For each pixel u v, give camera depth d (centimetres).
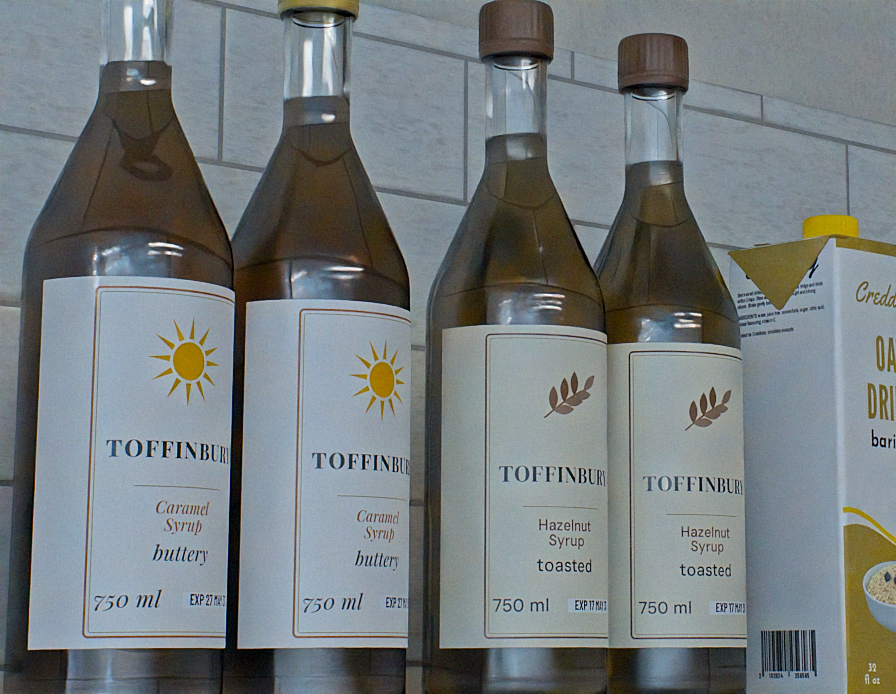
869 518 112.1
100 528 84.6
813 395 112.9
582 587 98.5
